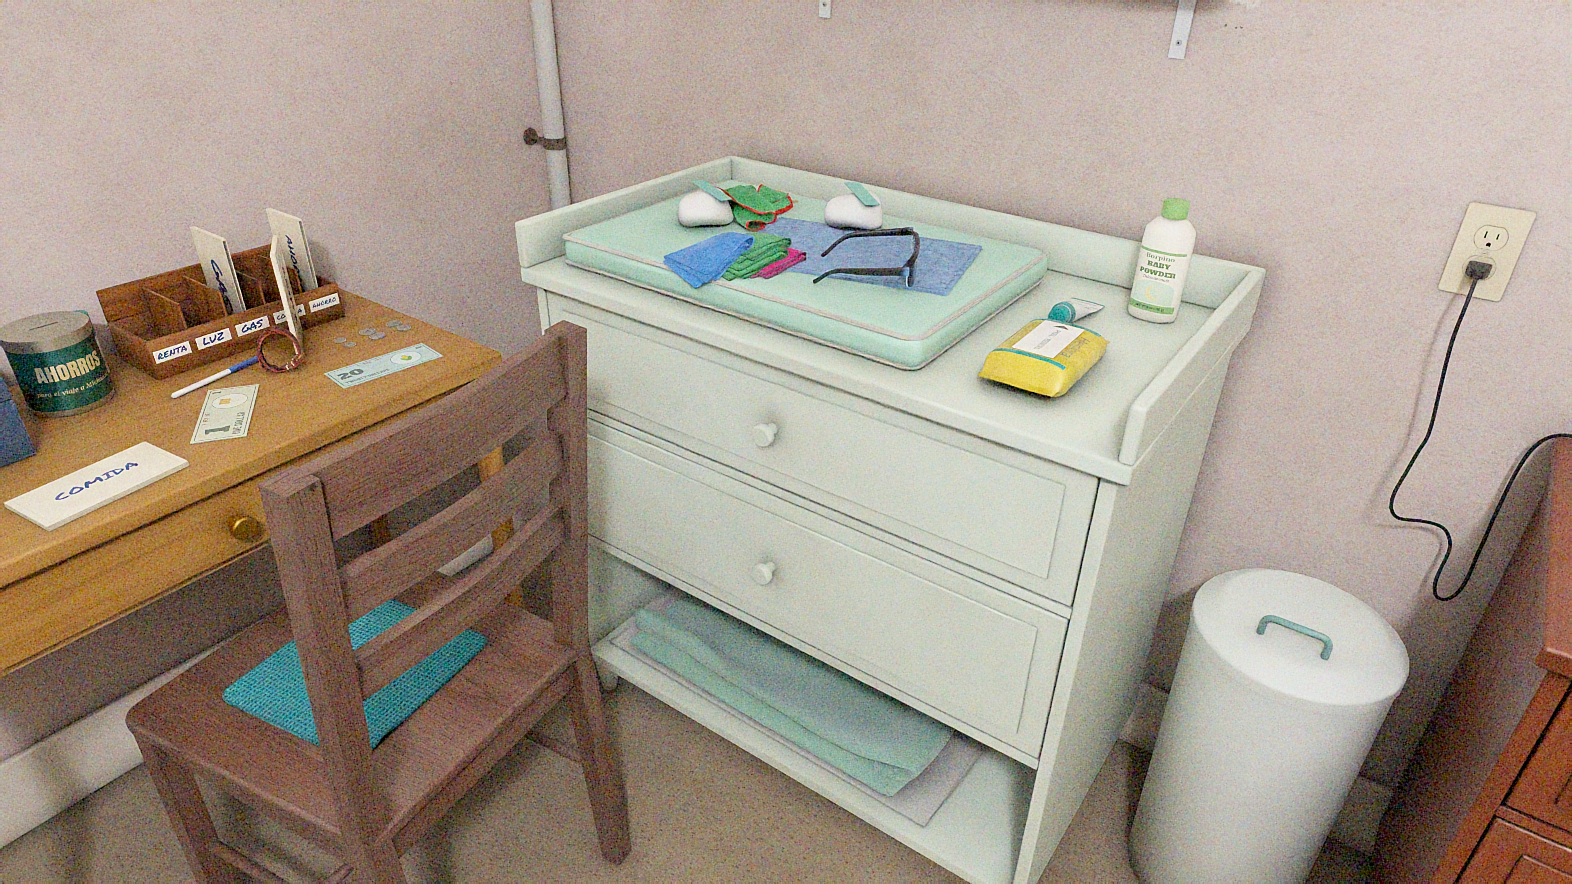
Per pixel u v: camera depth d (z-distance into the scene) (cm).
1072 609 115.1
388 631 102.9
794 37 165.0
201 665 132.7
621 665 182.7
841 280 131.8
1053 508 110.2
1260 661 126.5
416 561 99.7
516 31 192.0
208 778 124.3
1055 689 121.7
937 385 116.5
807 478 131.4
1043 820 134.2
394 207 182.2
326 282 159.9
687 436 143.1
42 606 110.0
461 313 202.5
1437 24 114.1
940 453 116.4
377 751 120.6
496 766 175.6
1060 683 120.7
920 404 113.8
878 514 127.0
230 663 133.1
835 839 164.0
